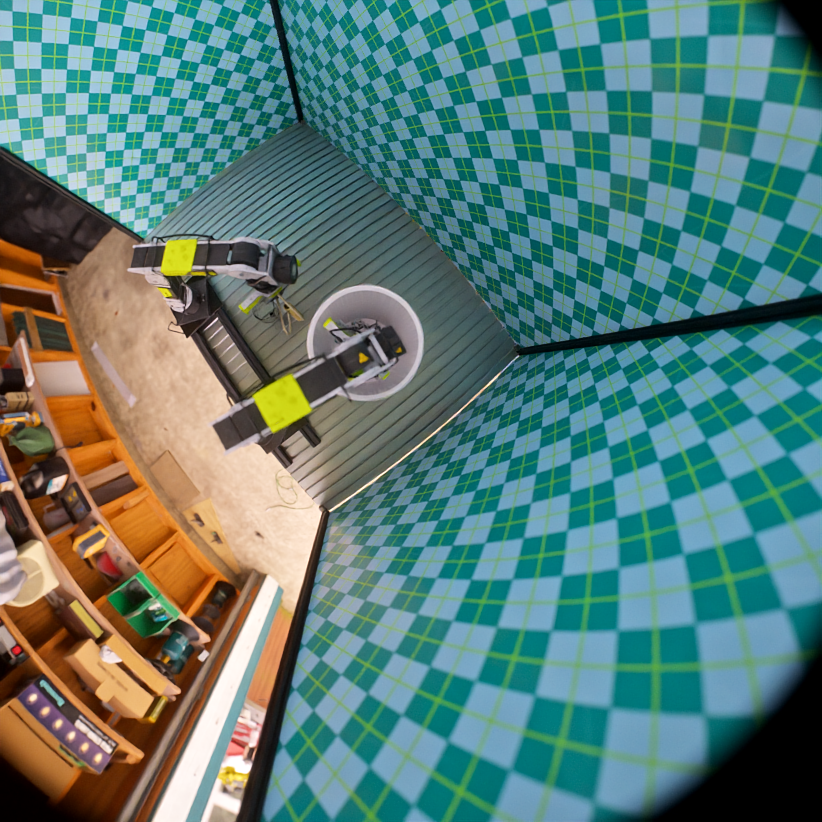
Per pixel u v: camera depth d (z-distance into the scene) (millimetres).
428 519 495
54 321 1446
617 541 181
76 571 742
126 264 1740
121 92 415
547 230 487
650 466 213
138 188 739
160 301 1719
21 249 1271
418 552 417
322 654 285
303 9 413
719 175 136
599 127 241
